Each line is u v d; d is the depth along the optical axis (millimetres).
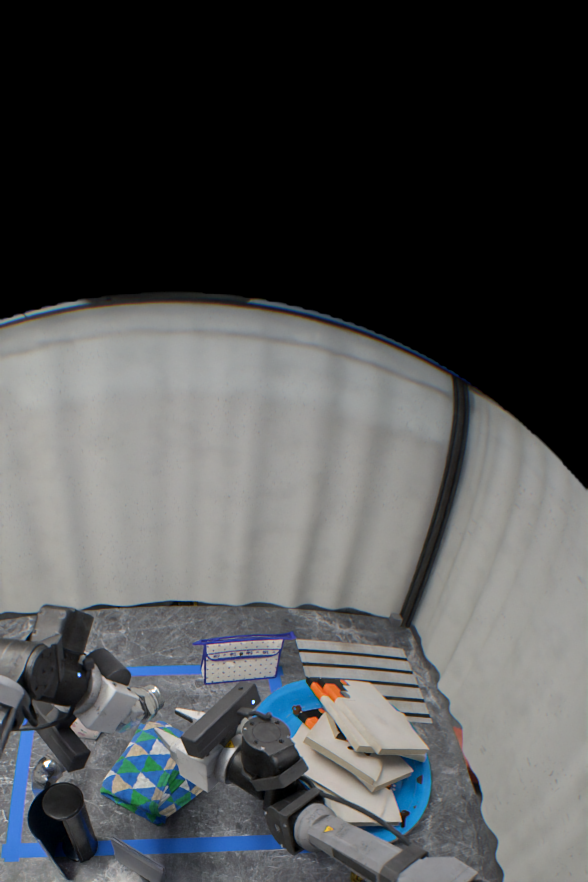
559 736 646
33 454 780
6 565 1062
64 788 780
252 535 1011
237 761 646
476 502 703
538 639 654
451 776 987
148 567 1107
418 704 1071
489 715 885
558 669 626
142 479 871
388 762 905
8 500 879
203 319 421
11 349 455
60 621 501
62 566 1082
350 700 900
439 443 653
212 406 686
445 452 676
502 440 445
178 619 1183
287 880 889
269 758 574
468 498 735
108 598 1194
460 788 974
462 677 1003
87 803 958
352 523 951
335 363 510
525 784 779
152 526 996
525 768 768
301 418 694
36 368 537
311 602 1218
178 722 1039
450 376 359
